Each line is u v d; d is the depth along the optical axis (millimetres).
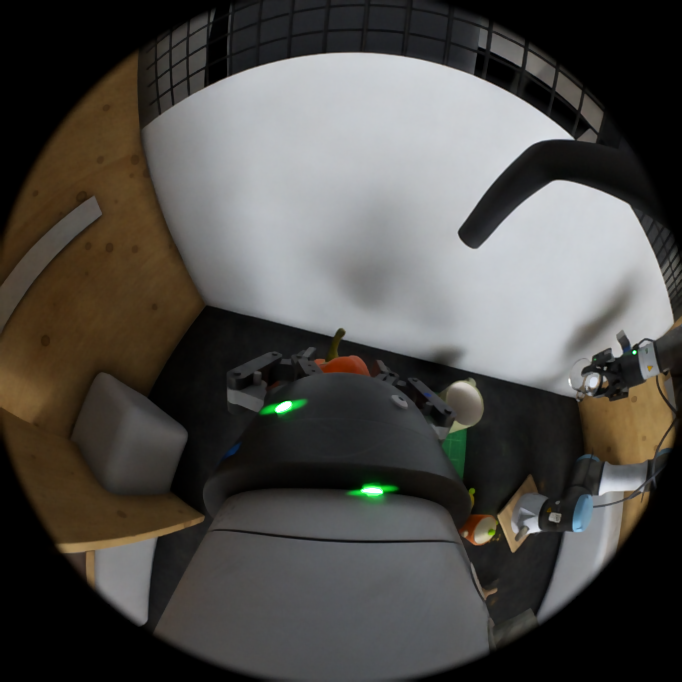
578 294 188
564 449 313
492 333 360
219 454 337
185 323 510
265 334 532
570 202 100
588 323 210
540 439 356
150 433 219
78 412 148
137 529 83
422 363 509
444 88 76
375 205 241
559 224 136
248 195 260
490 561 168
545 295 235
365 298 397
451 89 74
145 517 119
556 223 138
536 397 444
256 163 211
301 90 112
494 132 97
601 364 158
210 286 496
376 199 233
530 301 261
